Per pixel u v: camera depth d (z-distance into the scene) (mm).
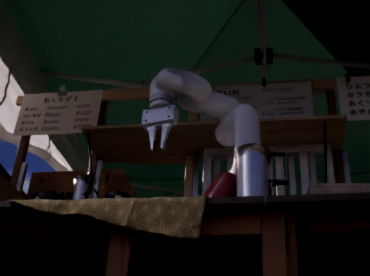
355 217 1093
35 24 2606
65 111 2256
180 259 1125
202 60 3272
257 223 1078
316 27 3051
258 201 1056
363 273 1039
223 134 1648
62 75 2838
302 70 3206
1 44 2385
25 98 2331
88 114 2227
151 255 1127
